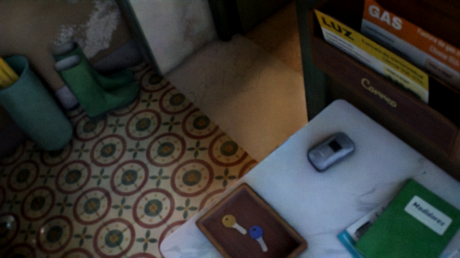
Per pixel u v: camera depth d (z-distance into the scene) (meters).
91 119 2.116
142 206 1.799
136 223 1.757
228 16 2.206
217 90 2.099
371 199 0.774
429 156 0.814
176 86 2.168
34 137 1.956
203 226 0.784
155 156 1.939
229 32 2.256
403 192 0.757
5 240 1.825
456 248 0.687
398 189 0.774
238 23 2.241
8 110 1.808
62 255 1.730
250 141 1.887
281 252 0.744
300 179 0.828
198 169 1.854
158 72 2.200
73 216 1.834
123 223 1.768
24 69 1.876
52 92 2.112
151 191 1.834
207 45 2.302
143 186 1.857
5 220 1.889
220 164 1.848
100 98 2.053
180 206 1.765
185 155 1.910
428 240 0.695
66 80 1.888
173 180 1.846
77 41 2.044
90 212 1.830
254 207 0.806
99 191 1.885
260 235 0.768
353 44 0.676
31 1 1.785
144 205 1.800
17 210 1.910
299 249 0.721
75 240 1.761
